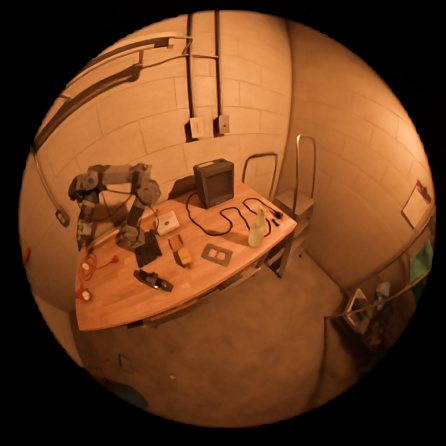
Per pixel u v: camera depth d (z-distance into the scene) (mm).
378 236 450
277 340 695
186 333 777
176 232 537
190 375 412
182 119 462
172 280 381
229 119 590
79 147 186
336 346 398
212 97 440
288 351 576
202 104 450
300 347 574
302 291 1025
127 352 410
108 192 444
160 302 318
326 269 1106
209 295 878
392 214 291
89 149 241
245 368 503
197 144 609
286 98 611
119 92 163
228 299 1052
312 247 1242
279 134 871
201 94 401
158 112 367
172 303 321
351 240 738
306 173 972
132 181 252
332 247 972
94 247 426
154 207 673
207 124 552
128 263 410
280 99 604
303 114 652
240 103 535
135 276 373
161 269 408
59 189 171
